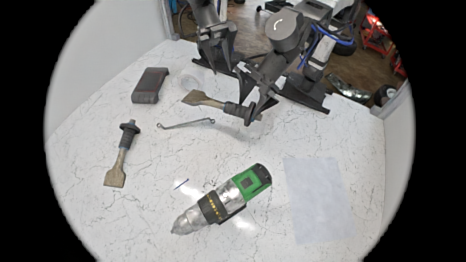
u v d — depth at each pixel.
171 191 0.504
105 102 0.693
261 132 0.640
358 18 3.633
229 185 0.304
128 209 0.464
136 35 0.797
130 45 0.793
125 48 0.775
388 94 1.692
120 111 0.668
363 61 2.354
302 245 0.433
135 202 0.478
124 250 0.401
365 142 0.636
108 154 0.558
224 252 0.420
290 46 0.298
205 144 0.600
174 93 0.736
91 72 0.669
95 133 0.603
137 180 0.515
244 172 0.327
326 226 0.461
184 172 0.539
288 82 0.766
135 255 0.398
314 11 0.301
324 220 0.470
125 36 0.743
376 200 0.503
